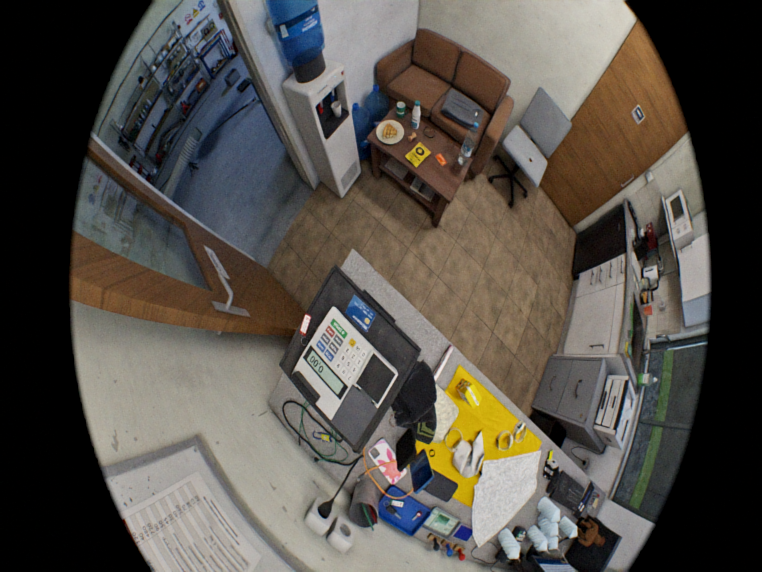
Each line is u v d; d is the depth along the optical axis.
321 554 0.287
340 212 1.728
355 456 0.596
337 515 0.443
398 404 0.580
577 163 1.207
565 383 1.133
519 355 1.519
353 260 0.708
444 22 1.222
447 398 0.601
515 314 1.580
